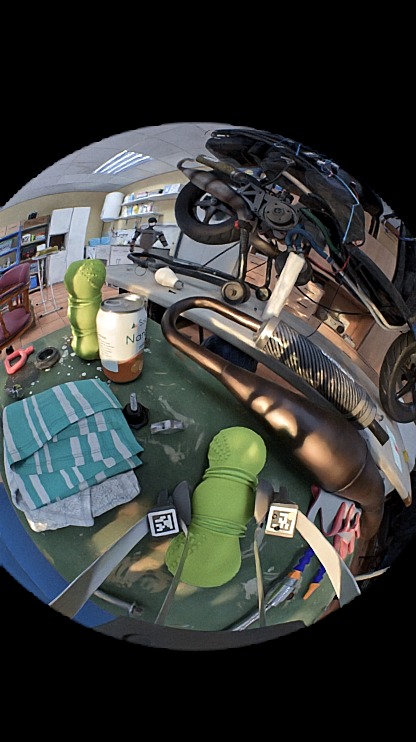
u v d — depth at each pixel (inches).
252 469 5.27
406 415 10.81
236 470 5.10
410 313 4.62
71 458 4.48
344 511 4.86
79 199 45.84
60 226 52.32
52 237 60.22
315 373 7.80
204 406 9.54
